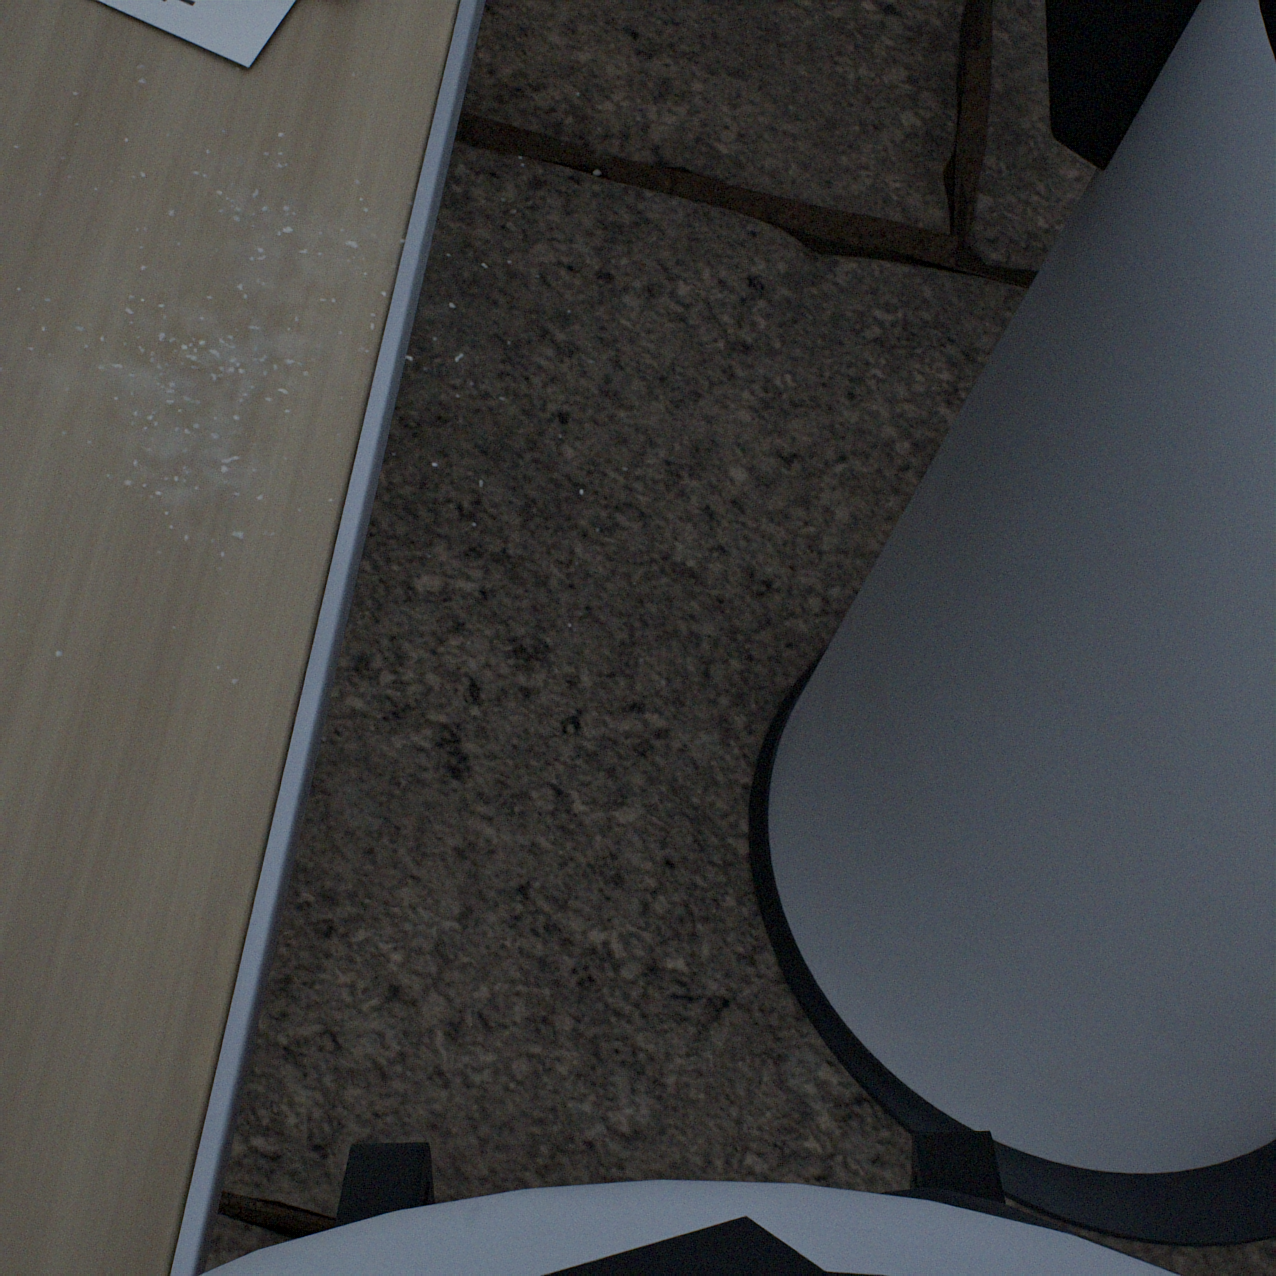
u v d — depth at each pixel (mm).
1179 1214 1206
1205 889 996
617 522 1339
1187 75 859
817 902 1193
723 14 1538
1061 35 908
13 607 374
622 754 1272
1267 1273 1211
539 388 1371
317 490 395
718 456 1375
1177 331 864
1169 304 866
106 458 390
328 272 416
